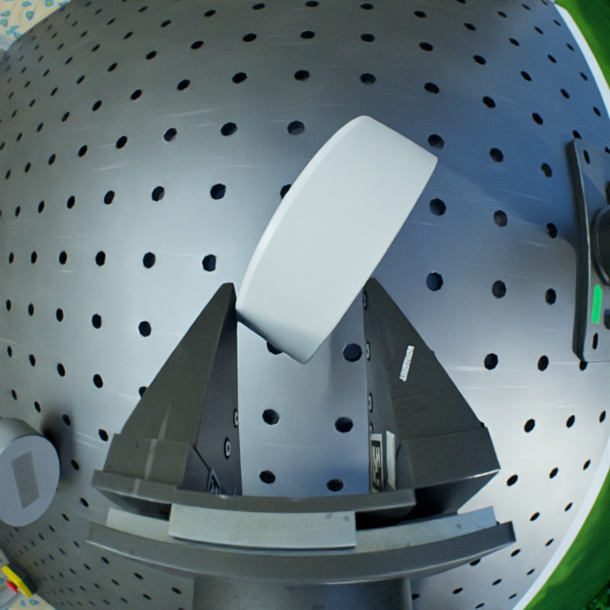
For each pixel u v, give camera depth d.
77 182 0.229
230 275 0.218
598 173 0.176
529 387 0.201
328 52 0.206
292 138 0.211
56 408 0.240
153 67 0.220
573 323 0.195
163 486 0.063
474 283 0.203
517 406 0.202
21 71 0.243
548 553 0.198
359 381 0.212
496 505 0.205
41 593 0.296
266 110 0.212
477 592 0.207
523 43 0.185
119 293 0.227
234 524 0.057
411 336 0.108
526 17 0.180
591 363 0.193
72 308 0.233
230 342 0.126
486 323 0.203
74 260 0.231
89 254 0.229
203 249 0.219
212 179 0.217
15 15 0.175
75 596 0.270
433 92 0.211
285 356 0.216
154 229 0.222
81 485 0.242
